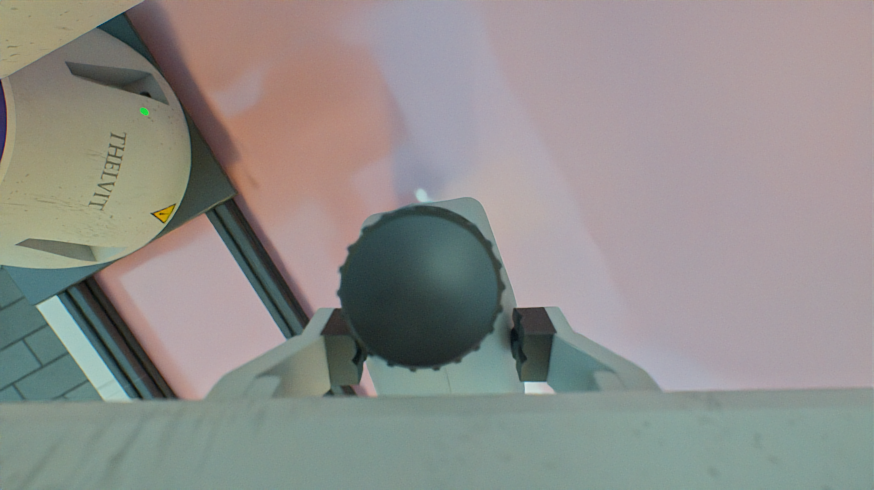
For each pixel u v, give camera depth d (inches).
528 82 13.29
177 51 12.37
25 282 11.64
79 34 5.70
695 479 1.99
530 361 4.03
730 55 13.74
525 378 4.12
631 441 2.21
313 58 12.70
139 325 12.99
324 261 13.28
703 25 13.58
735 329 14.64
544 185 13.63
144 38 12.27
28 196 8.19
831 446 2.21
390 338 3.19
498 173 13.47
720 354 14.68
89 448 2.07
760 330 14.72
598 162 13.71
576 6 13.20
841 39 14.00
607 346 14.31
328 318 4.07
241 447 2.10
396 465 2.02
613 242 14.00
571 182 13.69
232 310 13.18
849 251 14.73
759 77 13.89
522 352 4.16
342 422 2.29
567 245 13.88
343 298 3.14
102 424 2.23
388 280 3.15
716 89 13.81
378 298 3.15
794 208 14.41
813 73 14.03
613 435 2.25
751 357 14.79
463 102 13.18
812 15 13.85
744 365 14.80
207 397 2.85
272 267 12.87
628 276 14.15
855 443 2.23
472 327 3.24
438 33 12.93
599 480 1.97
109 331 12.21
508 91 13.26
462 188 13.42
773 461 2.11
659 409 2.45
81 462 1.99
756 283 14.55
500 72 13.19
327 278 13.33
